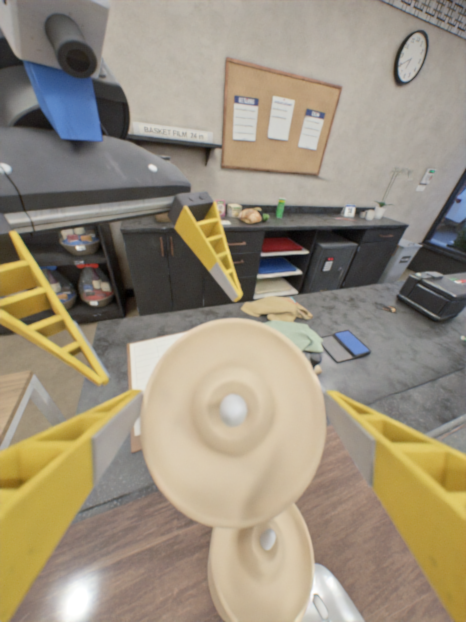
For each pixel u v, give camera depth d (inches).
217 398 3.05
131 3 51.39
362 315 35.96
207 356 4.05
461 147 107.77
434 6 71.13
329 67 71.32
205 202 7.19
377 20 68.60
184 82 61.92
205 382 3.20
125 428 2.99
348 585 8.62
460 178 118.93
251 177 82.55
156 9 53.09
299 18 62.41
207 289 81.35
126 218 6.58
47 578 8.12
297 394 3.77
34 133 4.83
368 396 23.50
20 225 4.48
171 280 74.27
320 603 7.71
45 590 7.90
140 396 3.46
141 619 7.60
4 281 3.94
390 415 14.83
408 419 14.71
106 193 5.38
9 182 4.13
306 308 36.15
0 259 4.32
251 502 3.11
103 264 80.33
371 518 10.32
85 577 8.21
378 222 96.03
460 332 34.55
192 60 60.00
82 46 3.78
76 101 4.70
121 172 5.64
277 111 72.80
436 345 31.43
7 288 4.13
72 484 2.06
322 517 10.19
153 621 7.59
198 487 3.21
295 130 78.00
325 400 3.56
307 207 96.39
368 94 79.87
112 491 15.34
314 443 3.34
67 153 5.05
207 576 8.49
